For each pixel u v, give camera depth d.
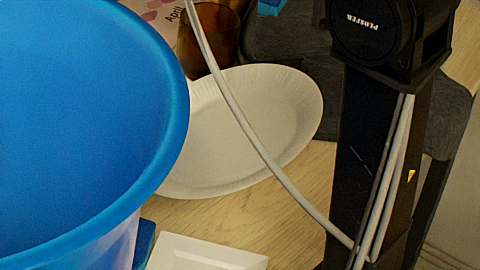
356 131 0.520
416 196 1.612
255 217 0.862
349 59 0.496
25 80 0.627
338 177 0.549
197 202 0.885
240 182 0.827
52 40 0.598
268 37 1.129
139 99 0.531
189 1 0.493
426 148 0.935
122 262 0.486
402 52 0.464
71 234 0.388
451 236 1.579
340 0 0.471
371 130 0.509
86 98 0.595
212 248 0.818
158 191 0.871
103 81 0.572
